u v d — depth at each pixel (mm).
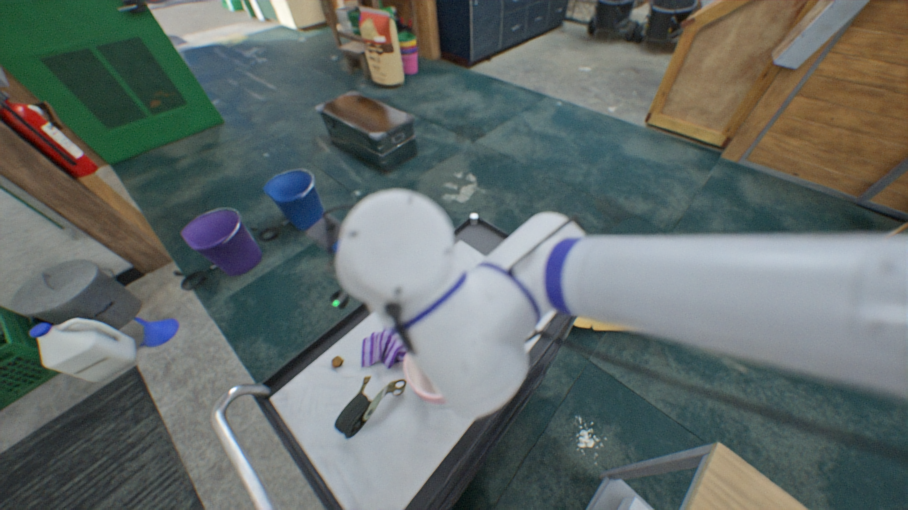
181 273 1960
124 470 1317
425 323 280
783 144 2400
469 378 289
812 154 2326
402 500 579
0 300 1572
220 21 5584
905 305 145
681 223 2207
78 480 1296
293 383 717
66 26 2230
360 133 2472
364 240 253
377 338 746
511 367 303
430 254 275
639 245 260
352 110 2621
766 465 1302
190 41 4899
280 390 707
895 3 1739
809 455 1322
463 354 286
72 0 2195
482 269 345
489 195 2430
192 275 1967
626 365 275
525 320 323
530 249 344
